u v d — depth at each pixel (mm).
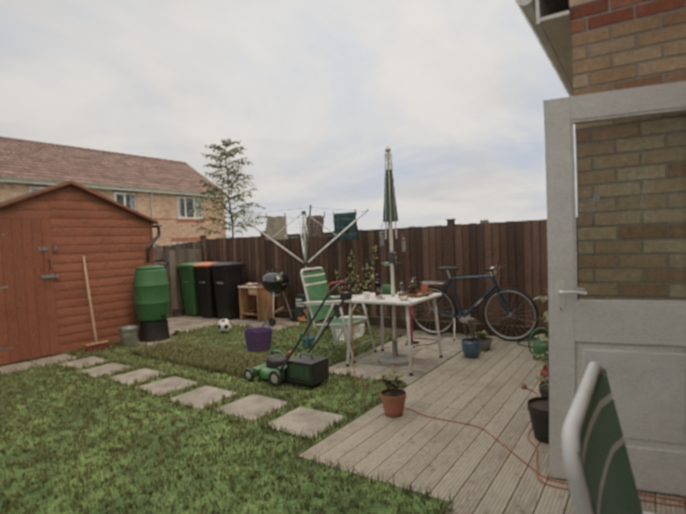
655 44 2135
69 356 5591
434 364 4667
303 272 5223
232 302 8064
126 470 2610
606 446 899
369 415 3352
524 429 2978
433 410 3396
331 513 2133
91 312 5926
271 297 8018
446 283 6255
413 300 4416
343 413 3423
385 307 6834
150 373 4708
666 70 2115
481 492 2249
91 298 6083
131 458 2766
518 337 5483
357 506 2156
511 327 5768
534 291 5595
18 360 5306
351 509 2160
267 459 2713
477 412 3316
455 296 5849
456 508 2122
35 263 5483
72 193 5881
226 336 6597
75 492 2366
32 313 5447
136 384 4339
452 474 2442
